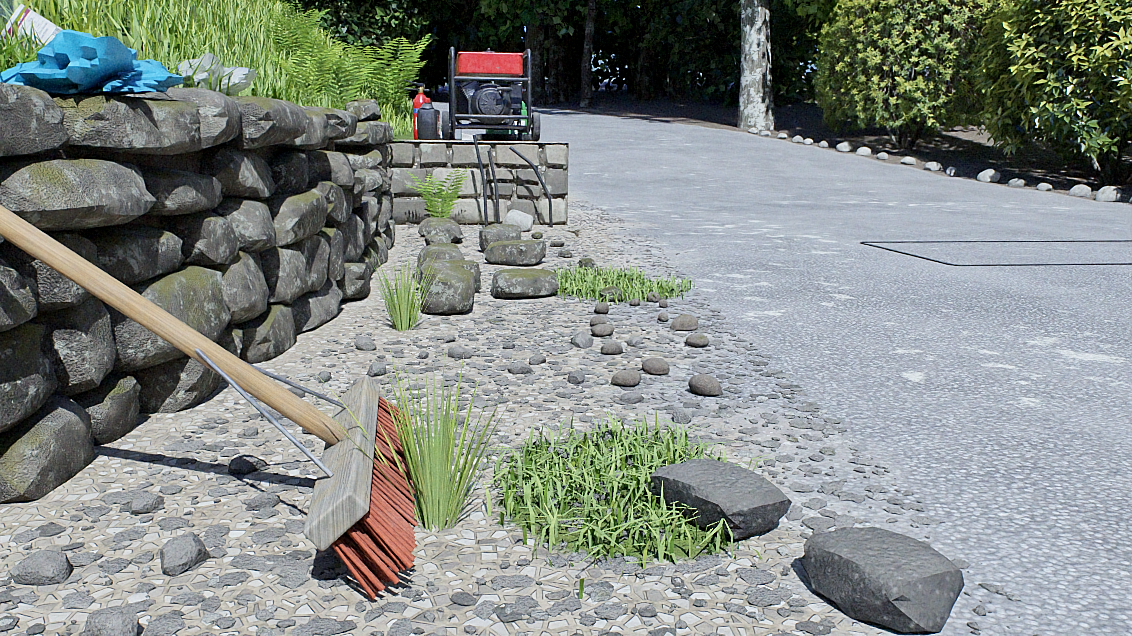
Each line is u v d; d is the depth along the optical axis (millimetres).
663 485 1131
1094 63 8110
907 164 9925
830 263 3511
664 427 1467
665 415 1541
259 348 1844
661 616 890
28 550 1014
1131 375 1849
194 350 1042
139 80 1433
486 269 3237
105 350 1336
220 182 1769
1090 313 2529
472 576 966
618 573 975
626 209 6131
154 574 962
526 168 4873
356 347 2012
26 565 934
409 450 1113
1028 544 1060
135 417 1433
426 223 4222
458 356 1913
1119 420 1544
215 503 1150
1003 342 2144
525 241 3354
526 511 1137
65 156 1355
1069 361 1963
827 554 936
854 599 887
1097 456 1364
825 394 1682
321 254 2229
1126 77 7805
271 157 2108
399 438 1145
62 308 1259
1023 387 1747
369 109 3813
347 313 2398
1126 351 2065
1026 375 1839
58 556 948
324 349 1979
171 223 1609
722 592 938
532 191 4881
